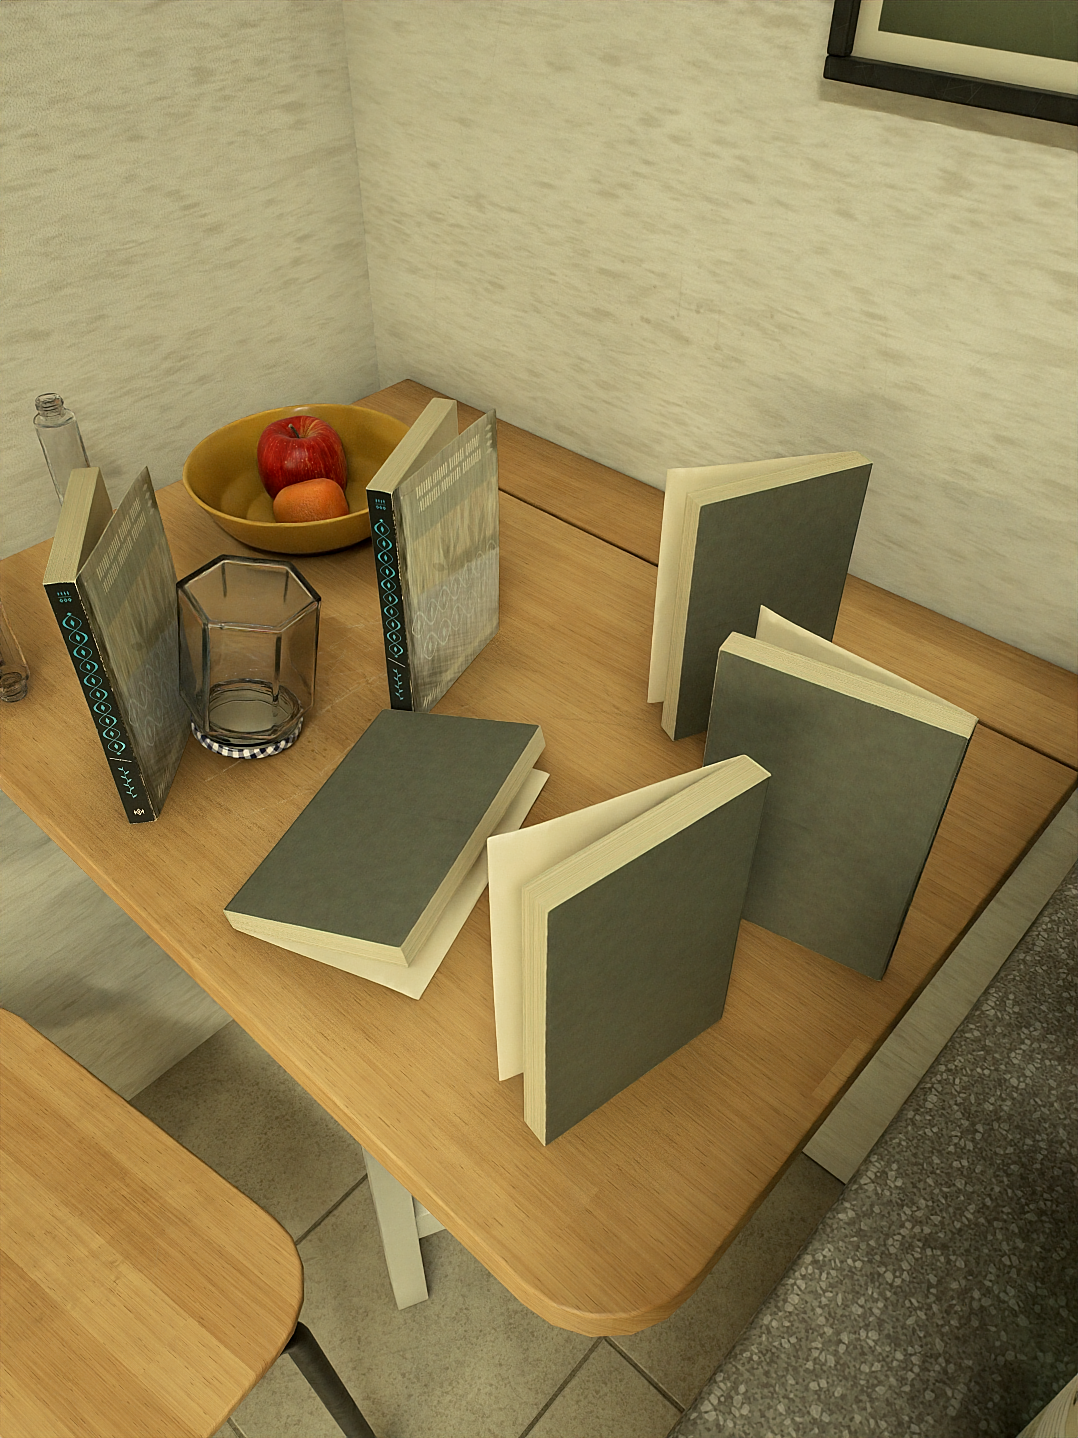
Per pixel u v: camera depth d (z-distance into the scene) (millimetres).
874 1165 310
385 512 578
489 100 814
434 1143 481
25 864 1022
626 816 419
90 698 558
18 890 1030
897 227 655
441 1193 465
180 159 826
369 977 542
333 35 873
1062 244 598
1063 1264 290
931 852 604
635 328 827
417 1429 1050
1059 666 726
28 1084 816
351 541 794
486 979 544
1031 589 713
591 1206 461
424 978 543
